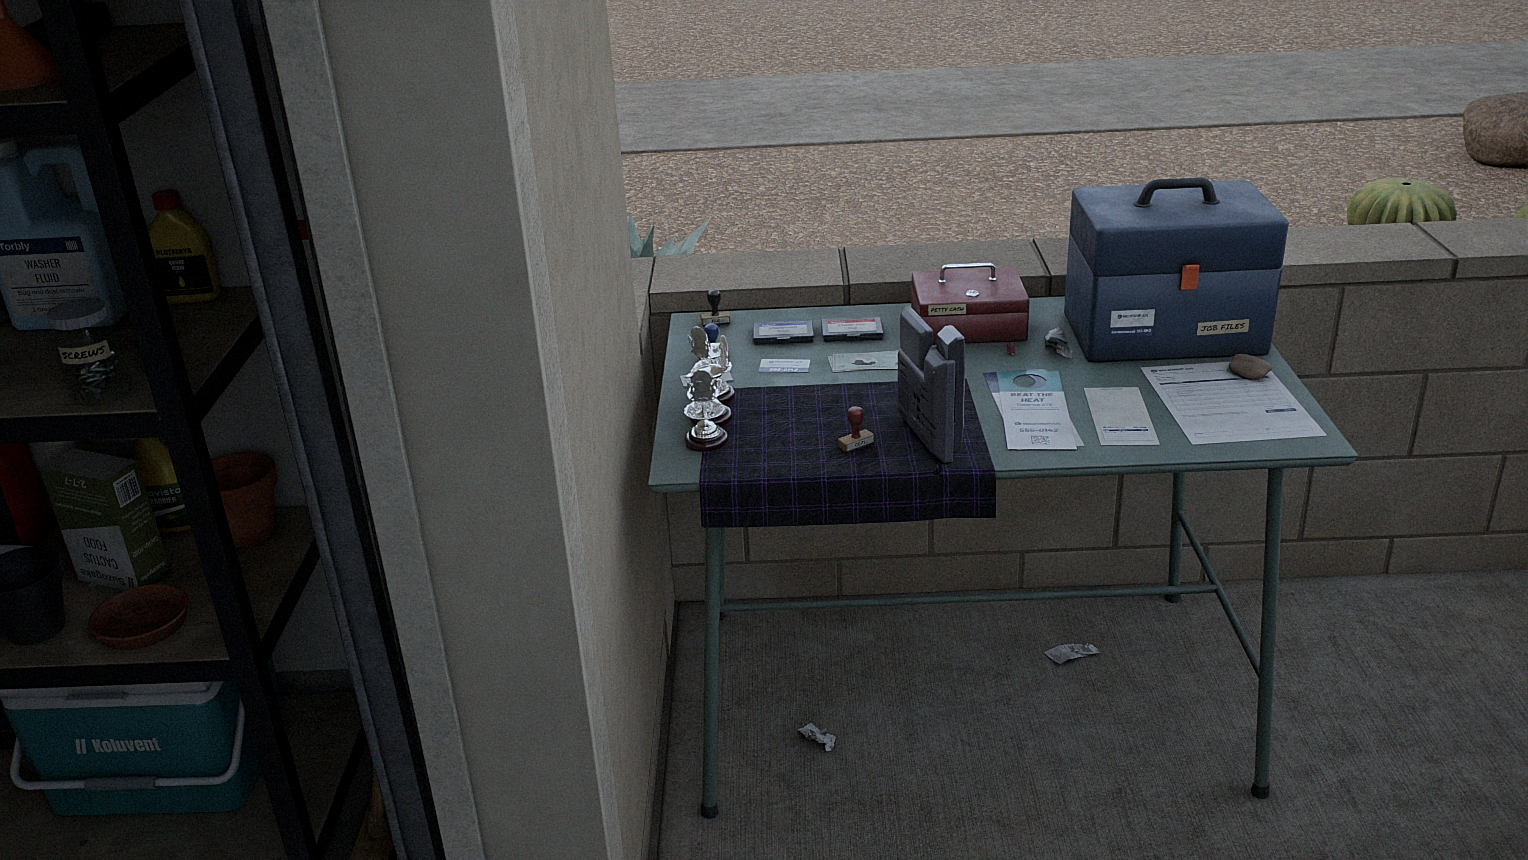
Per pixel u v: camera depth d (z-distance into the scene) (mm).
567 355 1721
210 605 2238
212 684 2307
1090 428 2234
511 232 1394
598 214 2070
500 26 1352
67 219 2091
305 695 2706
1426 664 2787
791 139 6123
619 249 2320
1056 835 2426
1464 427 2895
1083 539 3030
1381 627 2899
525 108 1469
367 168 1361
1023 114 6298
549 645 1645
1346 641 2863
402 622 1615
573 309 1786
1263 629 2335
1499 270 2721
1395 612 2941
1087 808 2480
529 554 1582
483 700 1685
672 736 2701
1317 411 2249
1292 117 6068
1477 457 2932
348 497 1675
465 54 1308
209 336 2118
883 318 2652
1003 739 2650
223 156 1435
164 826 2406
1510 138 5299
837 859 2401
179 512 2420
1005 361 2464
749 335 2611
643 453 2567
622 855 1997
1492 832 2386
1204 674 2791
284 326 1565
